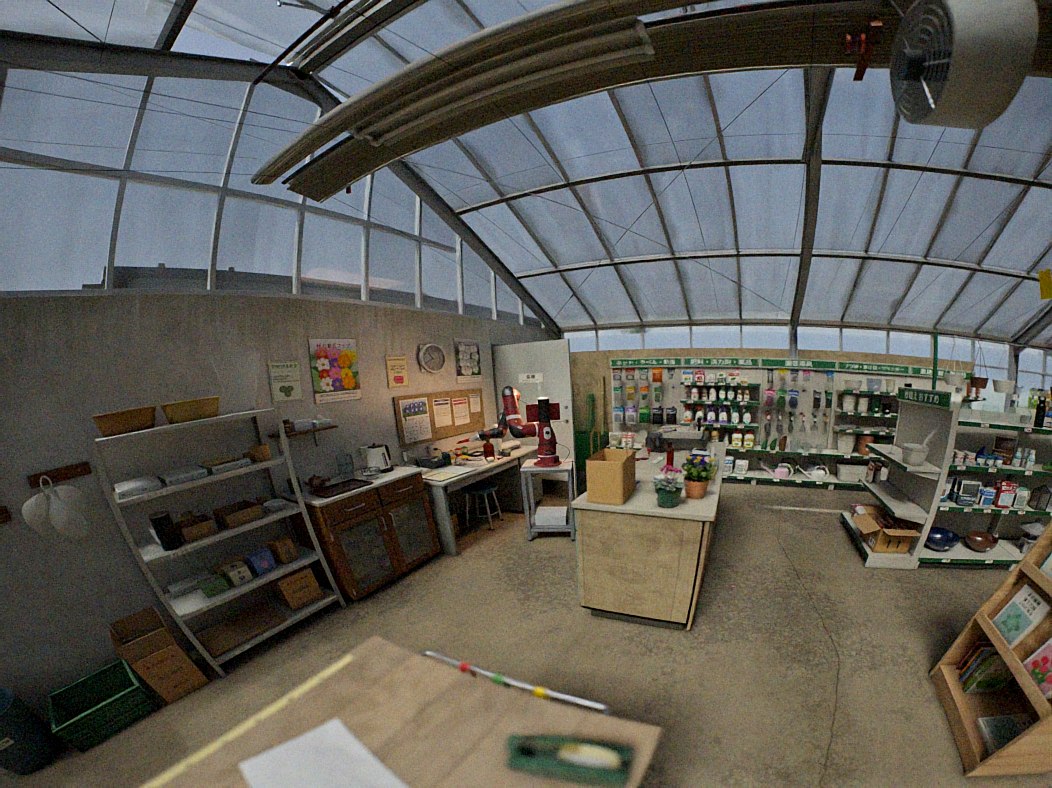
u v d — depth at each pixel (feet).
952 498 6.237
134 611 3.481
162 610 3.945
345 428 7.657
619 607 5.928
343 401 7.515
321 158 3.904
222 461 4.661
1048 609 1.962
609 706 4.108
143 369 3.690
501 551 9.059
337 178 4.540
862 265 8.434
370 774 1.369
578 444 16.216
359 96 2.482
